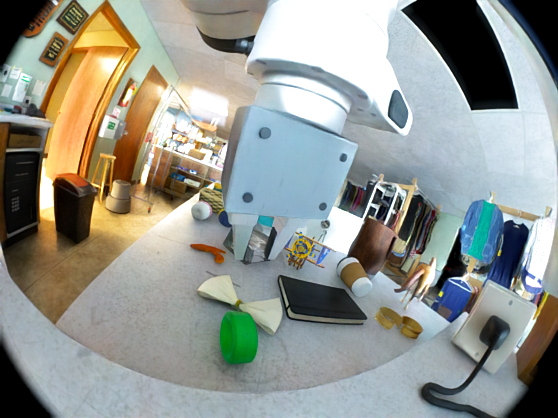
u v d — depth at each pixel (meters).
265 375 0.109
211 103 3.921
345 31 0.051
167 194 3.253
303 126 0.087
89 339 0.052
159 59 1.670
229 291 0.198
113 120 1.390
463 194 2.275
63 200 0.662
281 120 0.082
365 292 0.331
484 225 1.128
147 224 1.764
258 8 0.072
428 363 0.074
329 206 0.124
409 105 1.376
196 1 0.054
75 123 1.021
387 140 2.410
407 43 0.691
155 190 3.114
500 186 1.176
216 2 0.058
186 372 0.083
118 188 1.538
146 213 2.004
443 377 0.052
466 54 0.399
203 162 3.359
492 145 0.864
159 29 1.125
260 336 0.158
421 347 0.098
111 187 1.678
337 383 0.062
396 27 0.609
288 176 0.100
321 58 0.058
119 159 1.987
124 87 1.343
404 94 1.270
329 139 0.096
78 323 0.054
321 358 0.146
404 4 0.382
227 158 0.113
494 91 0.424
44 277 0.324
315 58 0.058
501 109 0.474
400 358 0.084
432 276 0.334
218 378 0.090
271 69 0.078
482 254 1.072
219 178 4.085
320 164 0.103
